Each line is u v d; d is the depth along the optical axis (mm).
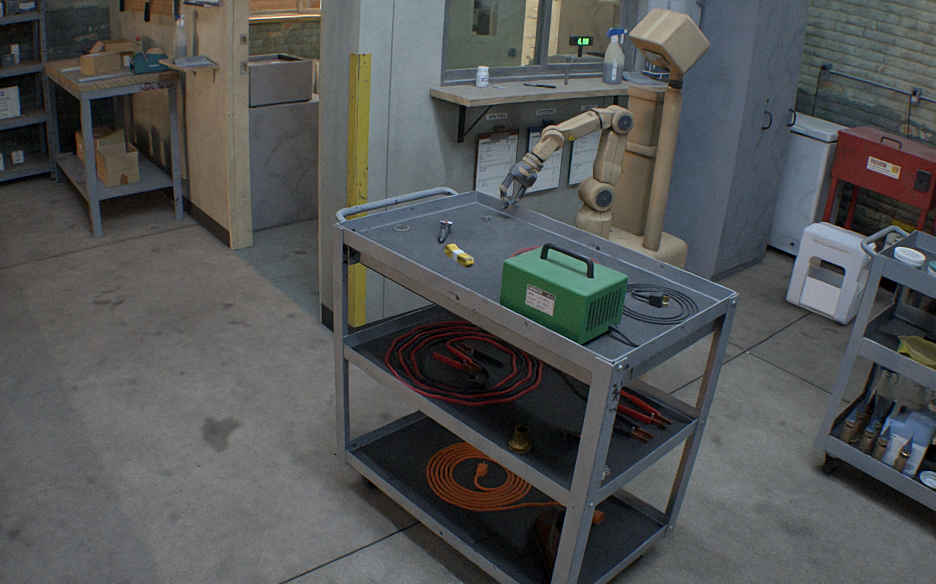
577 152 3444
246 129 3682
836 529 2145
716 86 3546
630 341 1470
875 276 2063
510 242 1940
